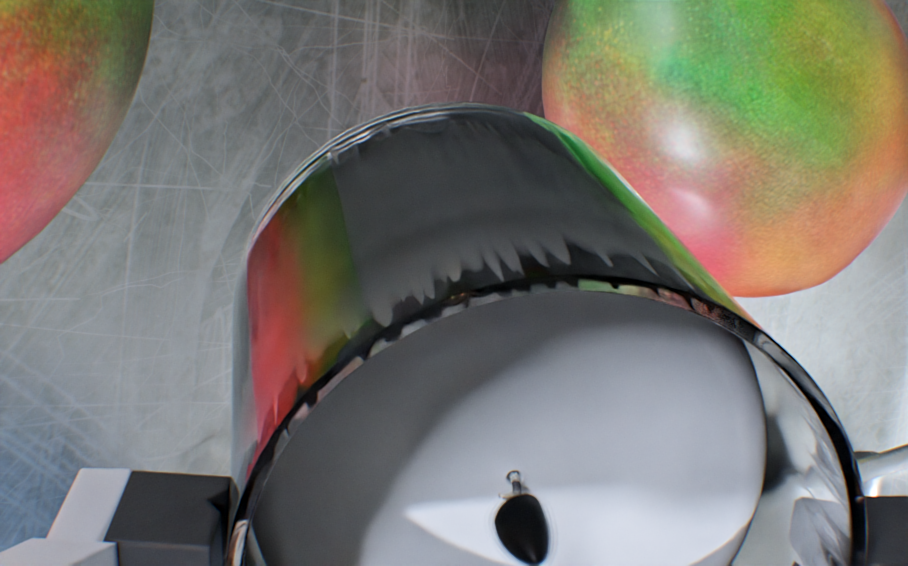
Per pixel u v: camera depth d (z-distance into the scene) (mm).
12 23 280
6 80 282
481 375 148
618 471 153
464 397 149
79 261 398
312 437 146
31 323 396
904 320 607
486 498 152
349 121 432
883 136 426
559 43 418
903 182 445
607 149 416
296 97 419
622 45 405
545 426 151
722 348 150
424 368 146
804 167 413
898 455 581
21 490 410
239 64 406
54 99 292
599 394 150
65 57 291
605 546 155
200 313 424
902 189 448
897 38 440
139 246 407
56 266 395
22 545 141
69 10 290
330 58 421
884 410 619
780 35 405
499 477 152
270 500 148
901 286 599
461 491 152
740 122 405
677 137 407
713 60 401
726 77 402
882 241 583
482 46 449
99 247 400
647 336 148
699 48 401
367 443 148
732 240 425
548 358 148
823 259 437
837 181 419
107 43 301
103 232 400
